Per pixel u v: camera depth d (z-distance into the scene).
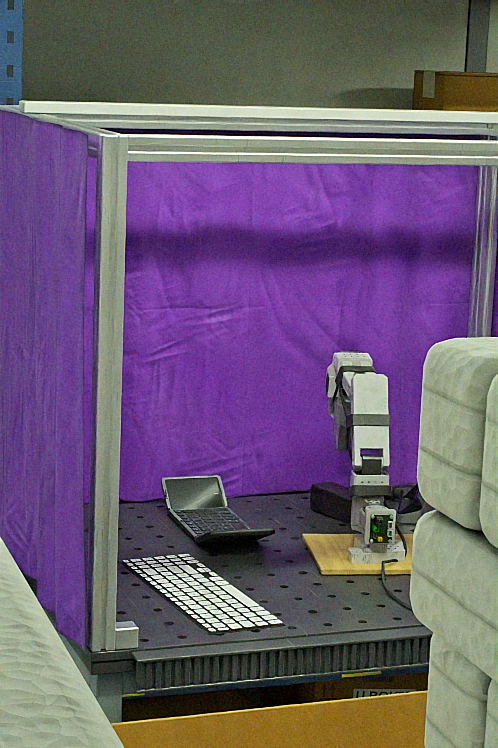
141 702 3.154
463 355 0.331
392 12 3.394
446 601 0.336
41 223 2.250
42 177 2.238
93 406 2.095
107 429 2.093
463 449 0.328
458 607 0.331
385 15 3.391
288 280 2.845
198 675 2.160
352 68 3.391
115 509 2.110
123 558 2.519
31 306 2.331
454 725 0.351
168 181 2.735
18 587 0.246
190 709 3.129
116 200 2.037
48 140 2.216
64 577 2.179
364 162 2.130
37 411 2.312
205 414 2.830
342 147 2.116
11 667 0.214
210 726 0.812
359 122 2.785
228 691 3.218
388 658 2.248
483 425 0.324
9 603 0.237
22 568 2.439
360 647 2.232
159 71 3.269
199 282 2.783
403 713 0.845
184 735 0.807
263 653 2.185
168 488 2.776
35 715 0.199
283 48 3.338
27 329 2.365
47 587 2.279
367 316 2.903
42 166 2.236
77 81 3.222
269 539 2.641
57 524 2.184
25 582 0.252
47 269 2.244
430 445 0.340
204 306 2.791
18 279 2.411
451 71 3.377
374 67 3.405
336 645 2.218
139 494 2.820
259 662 2.188
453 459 0.331
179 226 2.757
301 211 2.826
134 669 2.162
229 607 2.313
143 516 2.737
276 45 3.332
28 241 2.336
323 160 2.111
